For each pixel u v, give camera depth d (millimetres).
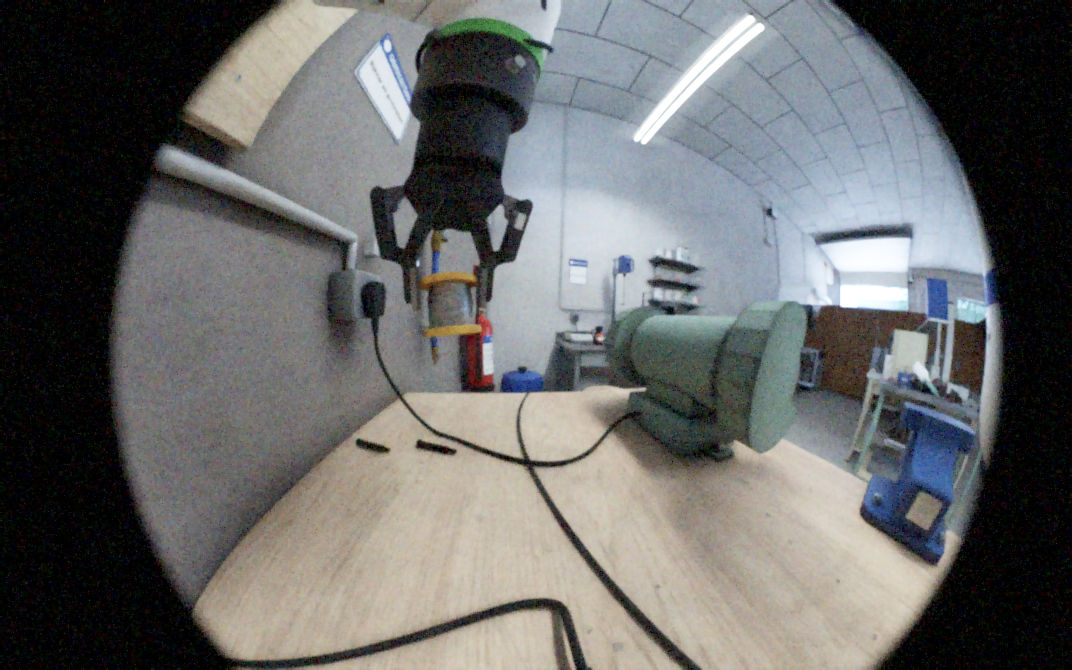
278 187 77
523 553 134
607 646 59
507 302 2141
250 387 87
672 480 219
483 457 264
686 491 196
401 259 139
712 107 1280
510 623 75
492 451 270
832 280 3853
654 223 2289
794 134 960
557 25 618
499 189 146
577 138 1922
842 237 2222
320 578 54
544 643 63
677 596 86
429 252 582
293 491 111
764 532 113
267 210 75
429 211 128
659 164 2158
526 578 111
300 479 134
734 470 215
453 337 933
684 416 287
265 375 109
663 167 2175
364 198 238
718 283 2623
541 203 2019
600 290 2304
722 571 94
